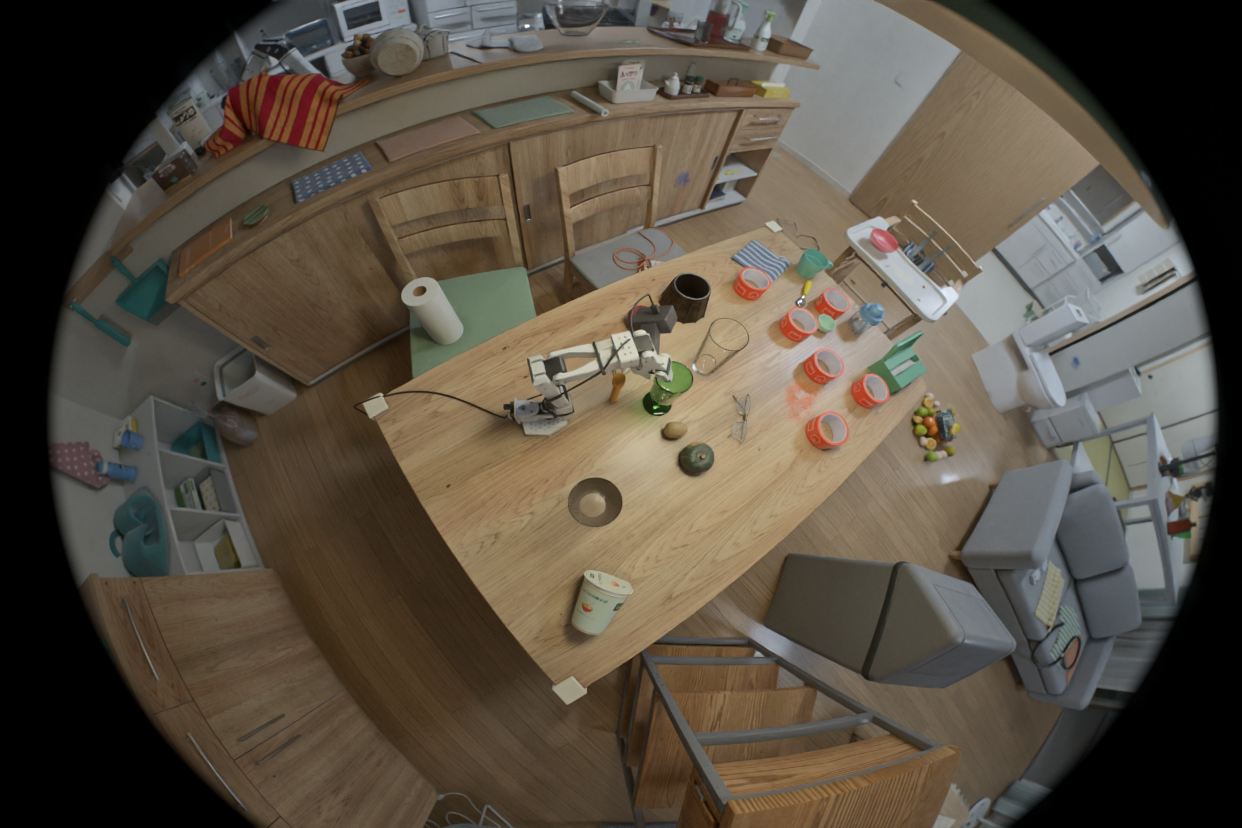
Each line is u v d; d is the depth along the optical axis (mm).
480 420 715
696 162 1527
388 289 1176
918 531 1532
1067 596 1124
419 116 838
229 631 630
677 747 714
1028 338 1576
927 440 1688
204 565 895
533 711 1062
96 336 478
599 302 855
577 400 761
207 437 1082
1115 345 1259
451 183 847
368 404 679
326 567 1109
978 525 1448
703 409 798
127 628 306
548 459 710
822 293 936
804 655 1263
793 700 791
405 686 1012
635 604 640
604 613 559
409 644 1075
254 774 347
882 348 961
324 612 1046
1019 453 1857
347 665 992
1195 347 1057
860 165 2181
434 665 1065
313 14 904
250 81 340
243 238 627
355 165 750
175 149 380
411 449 672
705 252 970
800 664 1248
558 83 990
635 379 798
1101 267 1848
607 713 1097
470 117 892
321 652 979
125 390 697
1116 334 1225
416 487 650
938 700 1226
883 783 320
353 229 869
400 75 587
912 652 626
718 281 937
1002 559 1153
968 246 1879
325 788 489
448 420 704
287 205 681
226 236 609
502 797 895
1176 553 786
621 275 1218
